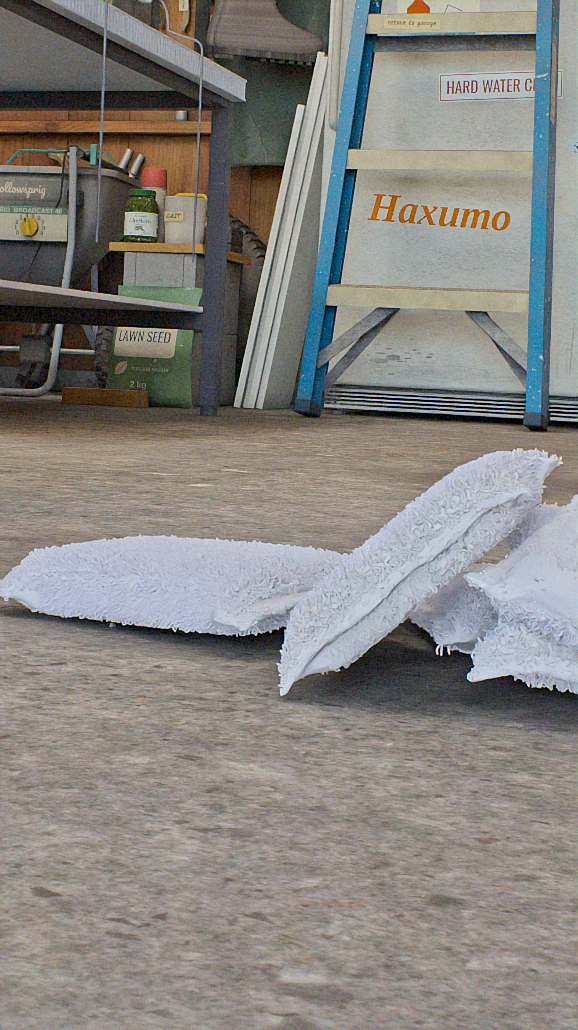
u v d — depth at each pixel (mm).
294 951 327
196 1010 295
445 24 3630
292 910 352
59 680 587
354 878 376
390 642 705
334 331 3985
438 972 320
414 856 396
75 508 1244
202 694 576
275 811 430
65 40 2938
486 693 603
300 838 406
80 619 725
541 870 389
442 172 3879
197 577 673
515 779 476
